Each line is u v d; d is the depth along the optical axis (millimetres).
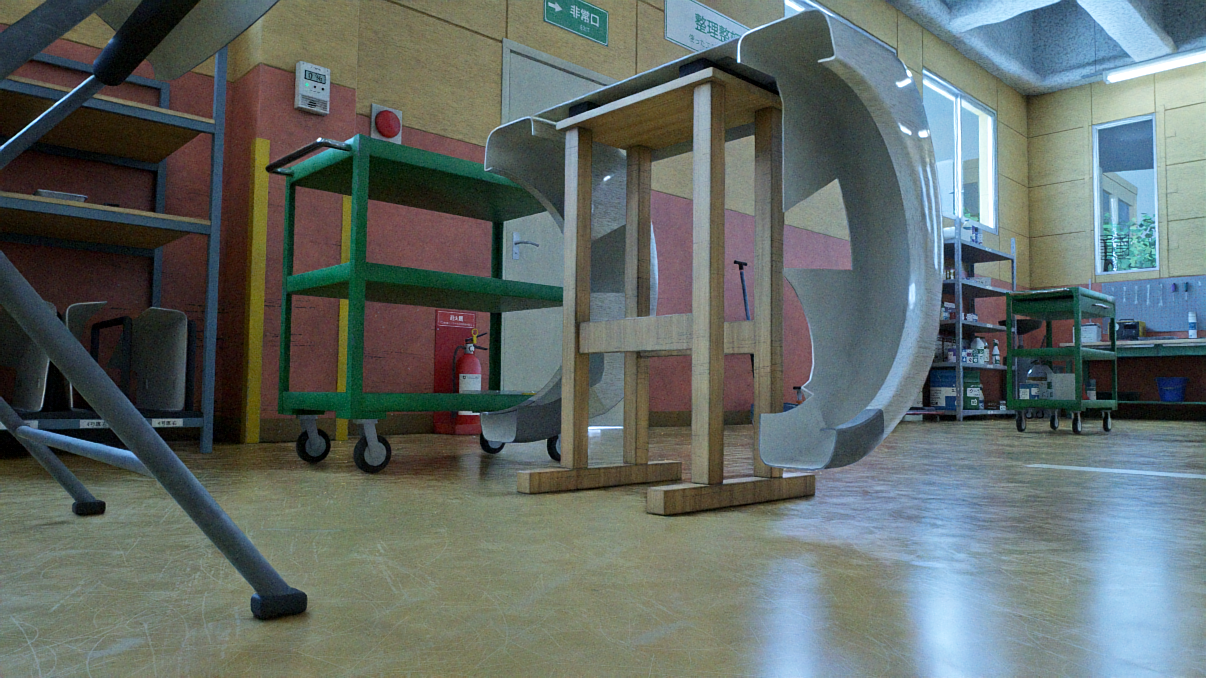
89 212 2467
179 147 2991
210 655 657
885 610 823
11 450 2667
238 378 3251
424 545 1139
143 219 2568
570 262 1838
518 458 2636
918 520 1423
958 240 7252
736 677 624
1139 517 1485
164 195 3221
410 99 4038
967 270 8446
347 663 643
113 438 3111
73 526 1248
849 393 1664
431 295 2370
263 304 3219
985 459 2831
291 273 2389
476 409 2276
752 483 1613
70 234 2896
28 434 1211
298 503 1536
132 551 1066
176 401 2724
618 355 2087
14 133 2840
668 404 5259
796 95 1601
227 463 2323
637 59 5156
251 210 3219
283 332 2348
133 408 695
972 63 8691
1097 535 1286
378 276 2084
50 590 856
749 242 5898
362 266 2052
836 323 1677
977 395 7657
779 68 1564
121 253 3115
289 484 1838
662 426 5213
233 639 700
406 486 1831
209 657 652
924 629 757
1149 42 8148
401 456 2653
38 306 647
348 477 2001
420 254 4050
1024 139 9657
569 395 1820
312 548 1105
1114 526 1378
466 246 4237
